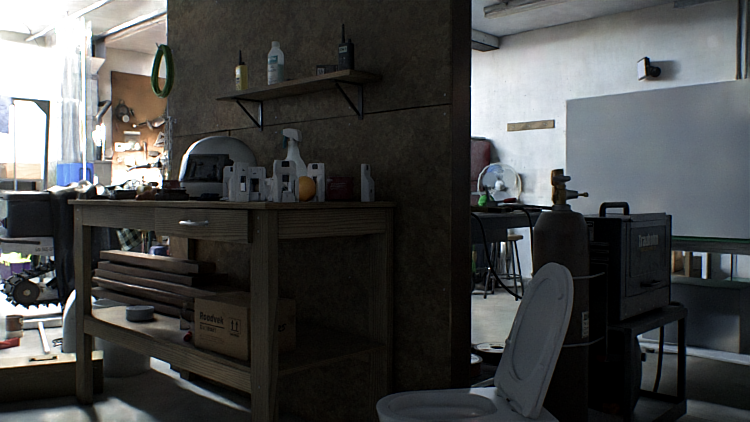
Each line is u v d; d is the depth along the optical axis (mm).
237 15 2927
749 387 3103
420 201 2200
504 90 7345
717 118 2660
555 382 2027
